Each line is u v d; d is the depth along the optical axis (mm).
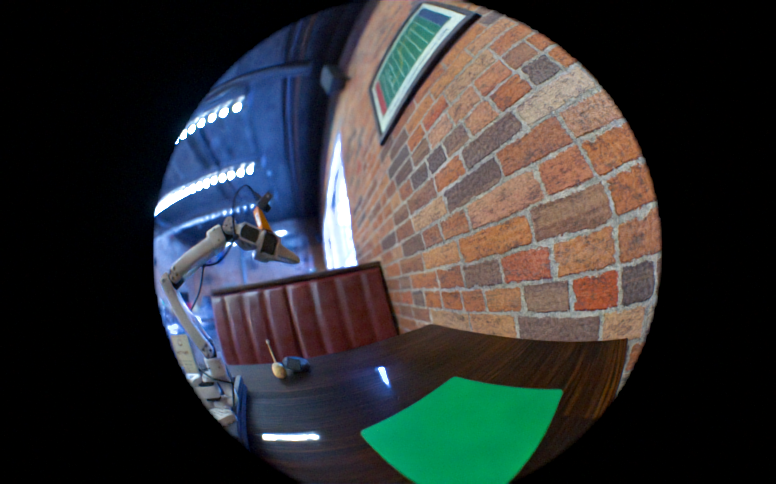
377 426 191
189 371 137
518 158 322
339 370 423
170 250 3618
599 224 193
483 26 190
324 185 4728
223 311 663
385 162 921
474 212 475
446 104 459
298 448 114
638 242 115
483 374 286
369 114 1047
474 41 256
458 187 509
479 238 474
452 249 580
